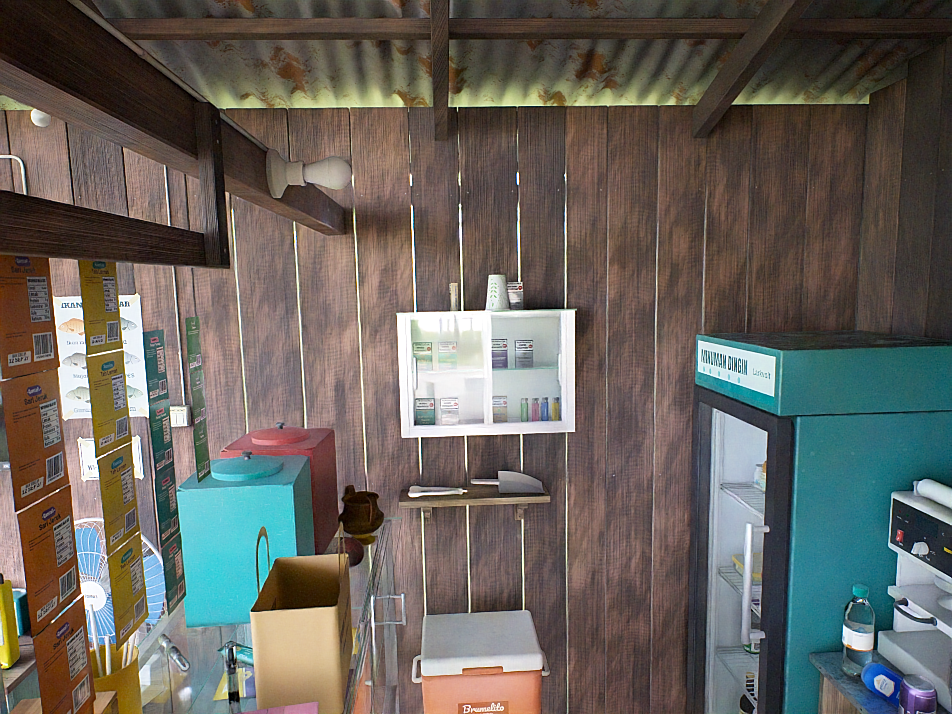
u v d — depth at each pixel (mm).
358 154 2051
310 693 1043
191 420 2129
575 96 2093
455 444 2190
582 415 2202
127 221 624
